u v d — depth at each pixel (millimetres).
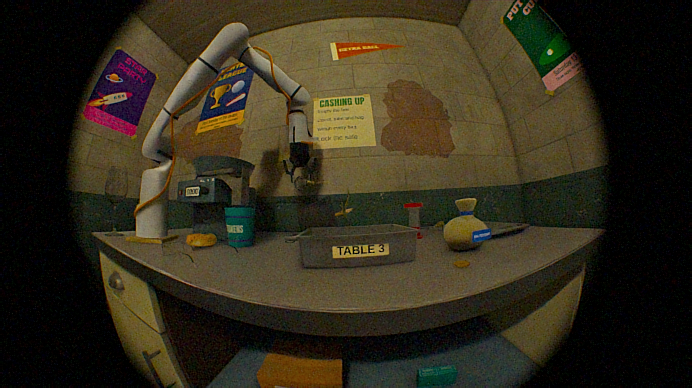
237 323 398
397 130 754
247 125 835
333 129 781
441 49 813
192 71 303
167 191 360
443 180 702
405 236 252
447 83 771
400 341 426
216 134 852
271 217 748
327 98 810
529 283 108
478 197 672
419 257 265
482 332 347
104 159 469
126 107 572
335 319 127
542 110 437
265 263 263
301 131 579
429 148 728
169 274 150
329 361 288
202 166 417
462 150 712
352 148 760
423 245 349
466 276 156
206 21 712
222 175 417
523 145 607
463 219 258
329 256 247
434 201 693
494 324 346
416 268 215
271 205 756
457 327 421
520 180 653
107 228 474
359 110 784
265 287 170
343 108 793
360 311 127
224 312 135
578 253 96
